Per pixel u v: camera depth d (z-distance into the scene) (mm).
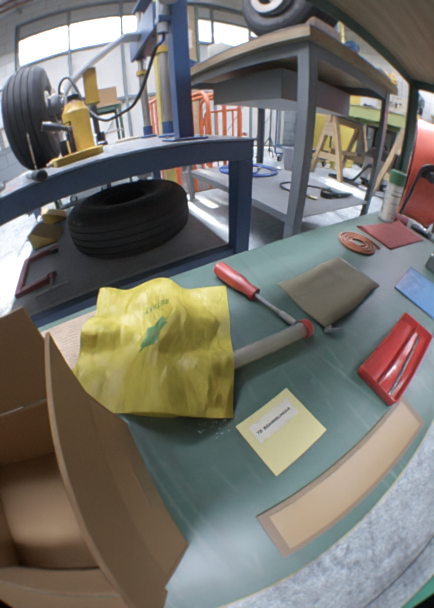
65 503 131
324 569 136
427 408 186
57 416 69
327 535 108
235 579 83
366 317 325
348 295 333
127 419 225
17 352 108
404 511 175
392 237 543
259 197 819
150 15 318
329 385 246
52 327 332
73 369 270
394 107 2021
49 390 75
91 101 551
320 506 136
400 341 276
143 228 567
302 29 252
